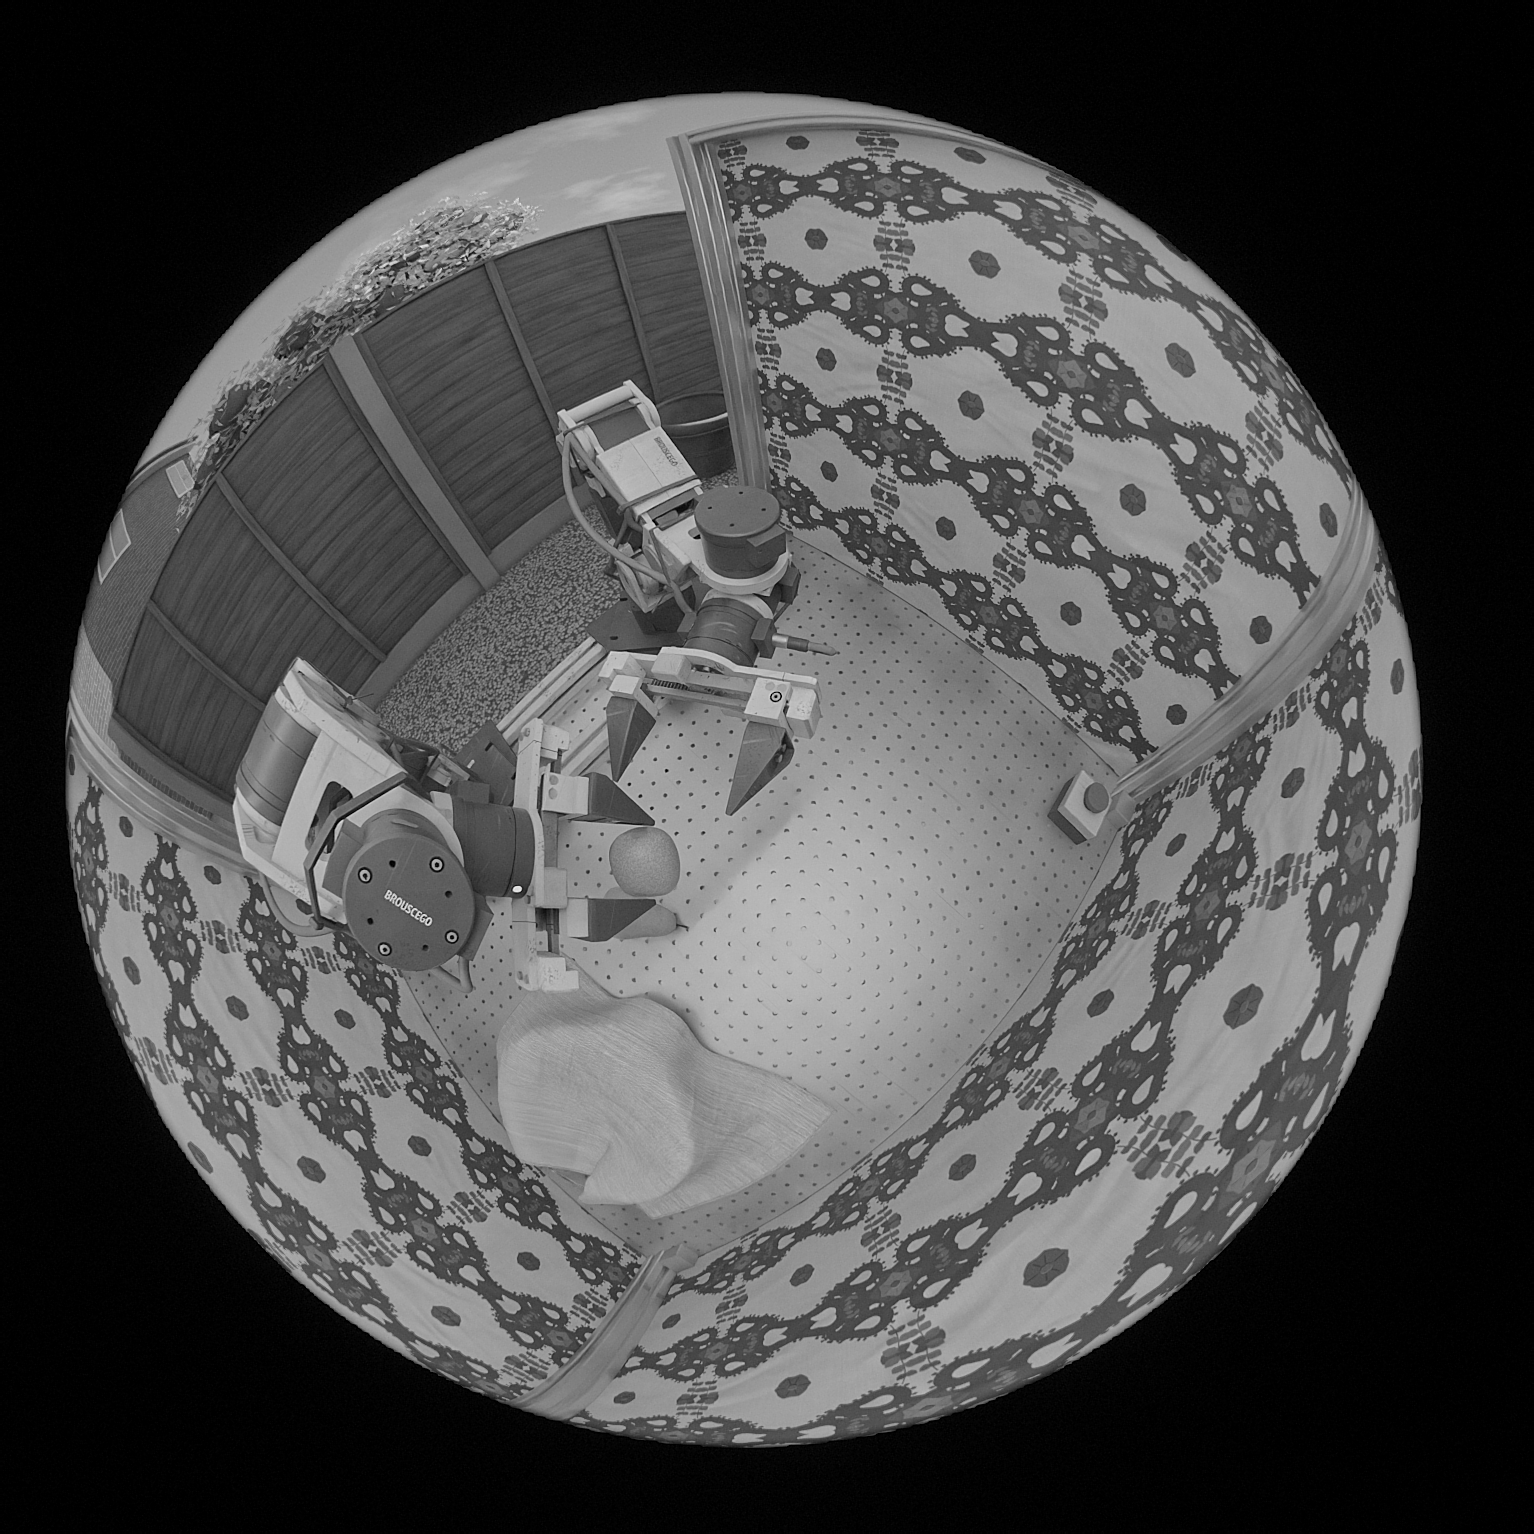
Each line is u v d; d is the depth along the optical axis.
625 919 0.273
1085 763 0.557
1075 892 0.495
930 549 0.561
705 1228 0.376
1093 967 0.345
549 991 0.221
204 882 0.211
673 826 0.602
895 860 0.551
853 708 0.634
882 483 0.524
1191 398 0.098
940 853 0.546
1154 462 0.199
